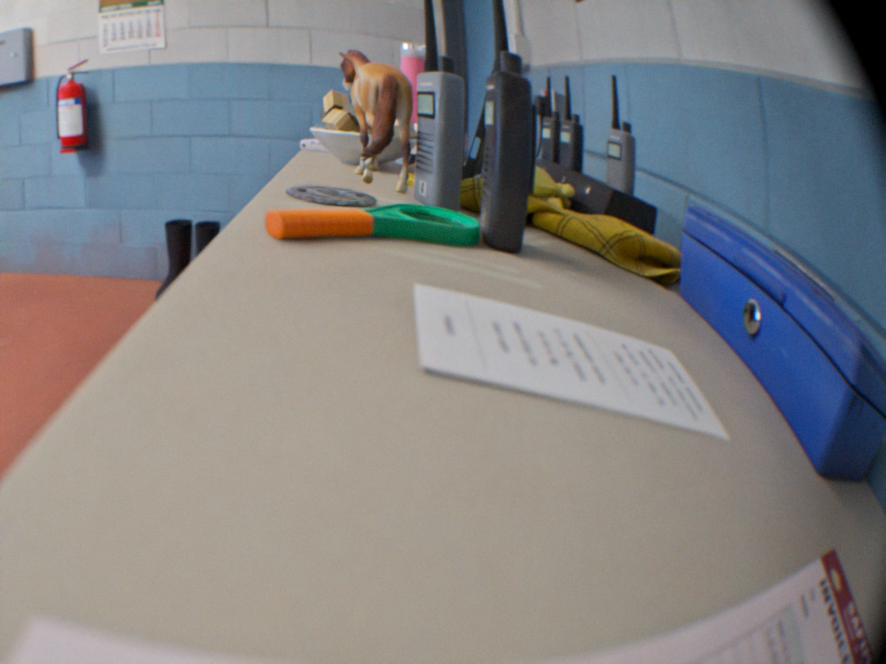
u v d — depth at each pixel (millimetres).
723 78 151
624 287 232
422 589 77
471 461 105
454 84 296
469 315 176
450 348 151
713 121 217
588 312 188
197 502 100
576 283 226
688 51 203
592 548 76
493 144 242
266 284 203
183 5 2037
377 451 111
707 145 252
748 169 172
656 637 50
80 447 116
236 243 255
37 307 2588
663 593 58
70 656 68
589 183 442
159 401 131
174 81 2273
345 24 1882
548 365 142
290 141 2283
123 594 81
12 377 1973
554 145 587
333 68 2027
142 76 2297
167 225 2434
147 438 118
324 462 109
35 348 2184
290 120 2226
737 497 69
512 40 830
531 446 108
